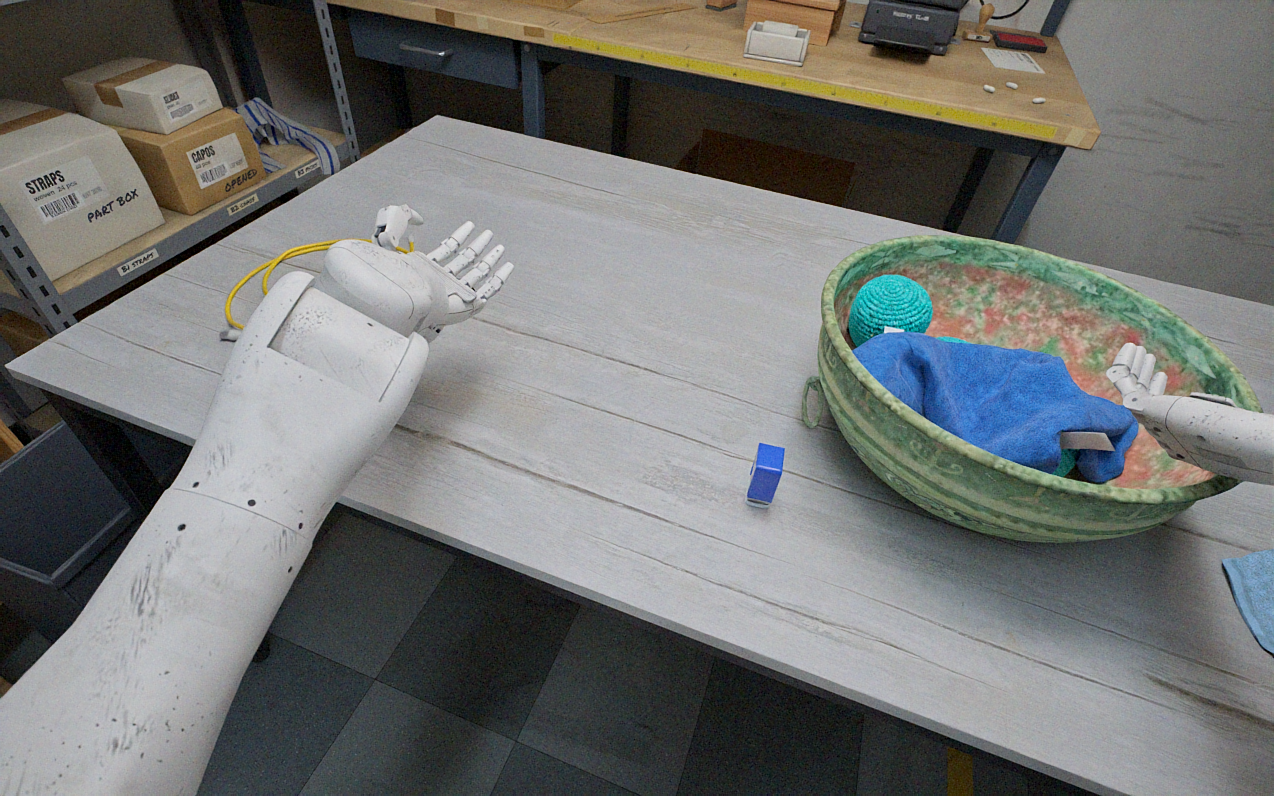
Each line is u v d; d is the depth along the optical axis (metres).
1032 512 0.531
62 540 1.142
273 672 1.253
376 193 1.084
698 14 1.533
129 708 0.283
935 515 0.674
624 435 0.724
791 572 0.612
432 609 1.369
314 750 1.160
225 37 1.748
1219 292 1.898
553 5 1.469
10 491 1.037
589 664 1.308
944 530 0.661
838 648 0.560
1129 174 1.789
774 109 2.002
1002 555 0.643
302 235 0.974
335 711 1.210
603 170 1.210
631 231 1.054
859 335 0.731
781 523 0.652
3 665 1.226
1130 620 0.601
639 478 0.681
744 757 1.203
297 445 0.357
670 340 0.854
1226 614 0.613
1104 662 0.569
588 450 0.704
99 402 0.706
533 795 1.134
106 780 0.269
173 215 1.362
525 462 0.686
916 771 1.207
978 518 0.566
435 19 1.436
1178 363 0.672
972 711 0.529
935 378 0.636
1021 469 0.501
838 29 1.510
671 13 1.522
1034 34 1.629
